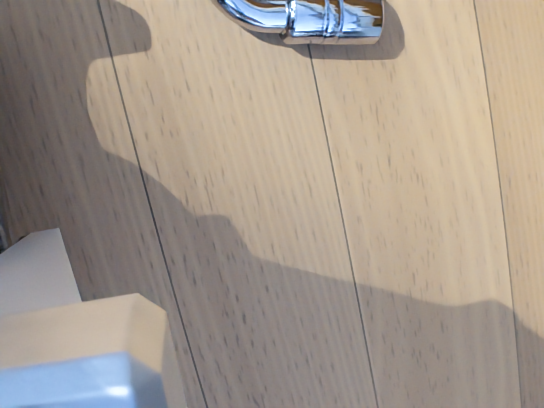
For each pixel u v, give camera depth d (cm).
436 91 18.8
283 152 18.1
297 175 18.4
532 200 20.3
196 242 18.1
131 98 16.9
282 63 17.6
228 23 17.0
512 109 19.5
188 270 18.2
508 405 21.9
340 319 19.7
